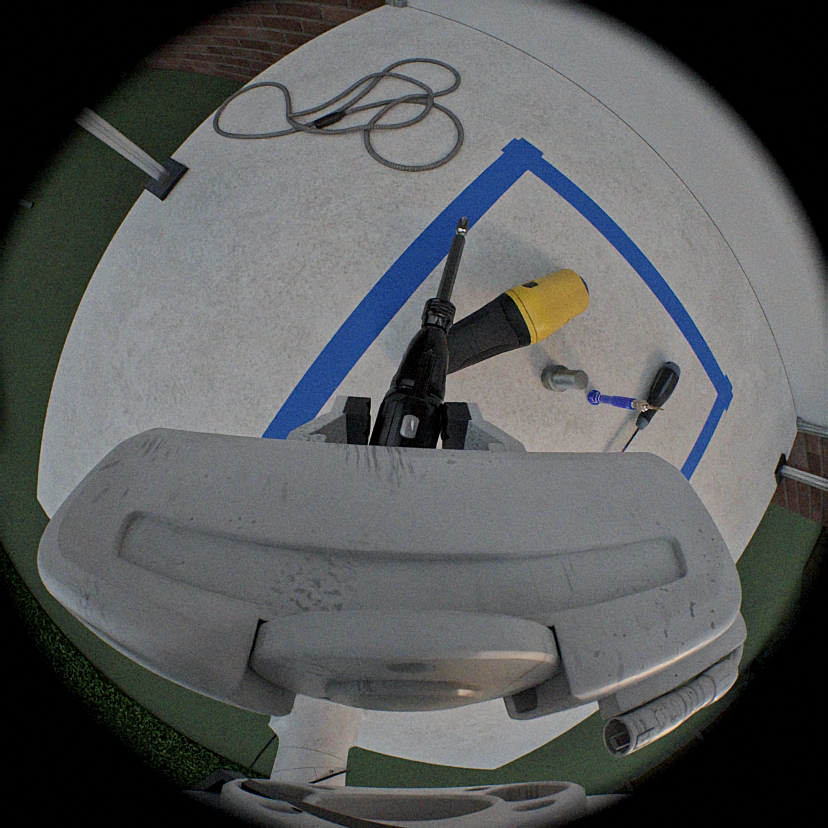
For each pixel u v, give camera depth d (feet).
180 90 2.630
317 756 0.825
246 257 1.047
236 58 2.075
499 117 0.991
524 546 0.208
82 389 1.069
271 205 1.022
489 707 1.392
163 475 0.233
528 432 1.166
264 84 0.895
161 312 1.053
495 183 1.039
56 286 3.007
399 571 0.197
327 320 1.092
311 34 1.505
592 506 0.240
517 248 1.079
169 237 1.010
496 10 0.667
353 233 1.054
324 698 0.188
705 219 1.061
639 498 0.246
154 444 0.267
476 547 0.208
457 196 1.045
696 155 0.798
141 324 1.053
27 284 2.889
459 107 0.980
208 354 1.087
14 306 2.903
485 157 1.022
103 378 1.071
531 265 1.088
